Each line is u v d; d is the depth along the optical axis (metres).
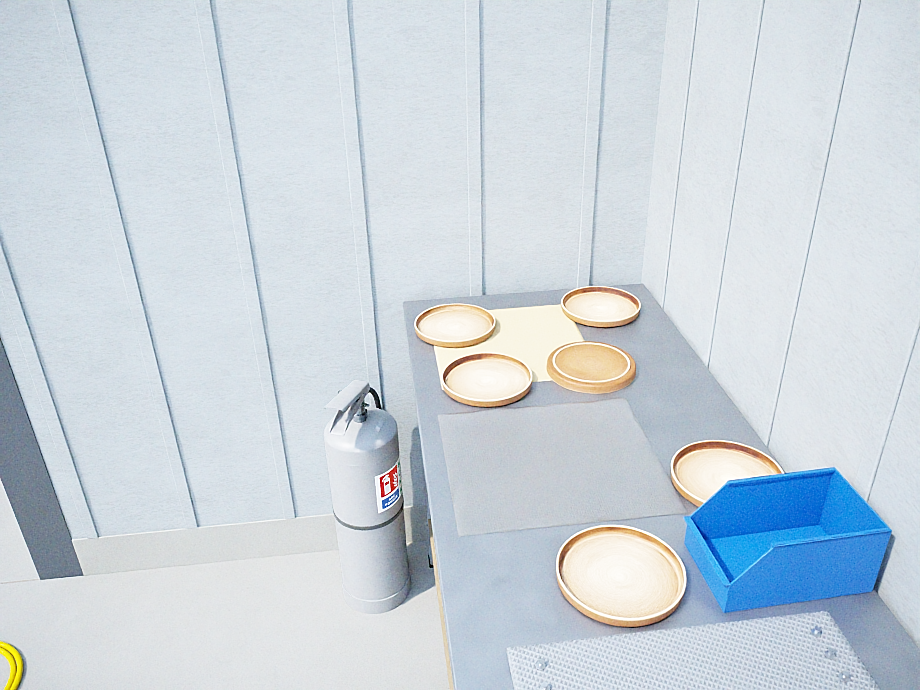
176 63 1.825
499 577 1.269
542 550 1.318
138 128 1.885
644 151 2.059
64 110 1.846
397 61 1.879
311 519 2.520
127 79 1.830
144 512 2.438
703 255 1.802
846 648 1.121
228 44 1.818
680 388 1.729
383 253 2.113
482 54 1.894
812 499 1.315
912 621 1.163
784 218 1.433
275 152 1.950
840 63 1.216
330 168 1.985
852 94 1.204
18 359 2.140
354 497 2.148
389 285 2.161
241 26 1.803
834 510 1.298
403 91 1.915
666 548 1.292
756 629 1.154
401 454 2.444
